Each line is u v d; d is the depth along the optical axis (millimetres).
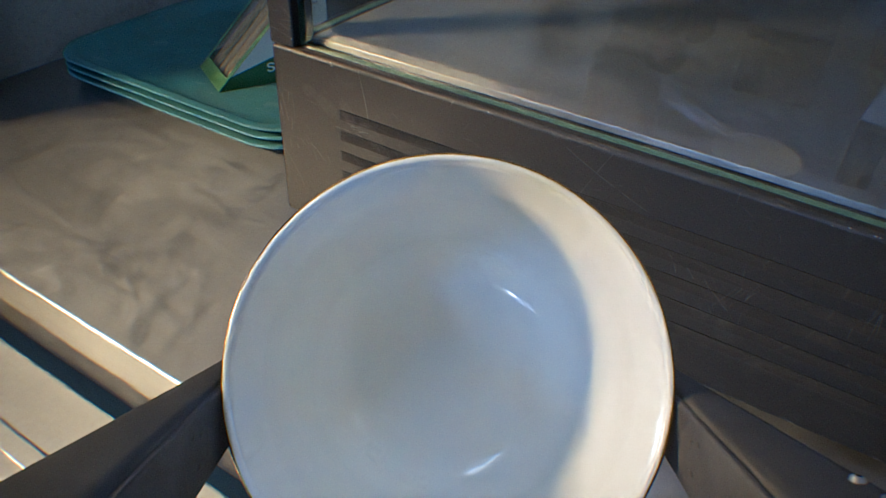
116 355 466
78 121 697
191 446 125
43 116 703
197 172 630
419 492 175
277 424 153
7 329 617
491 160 147
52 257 526
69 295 494
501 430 182
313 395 173
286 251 149
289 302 158
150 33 832
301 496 146
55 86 758
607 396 161
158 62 768
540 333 185
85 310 483
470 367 185
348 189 148
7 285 517
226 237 556
